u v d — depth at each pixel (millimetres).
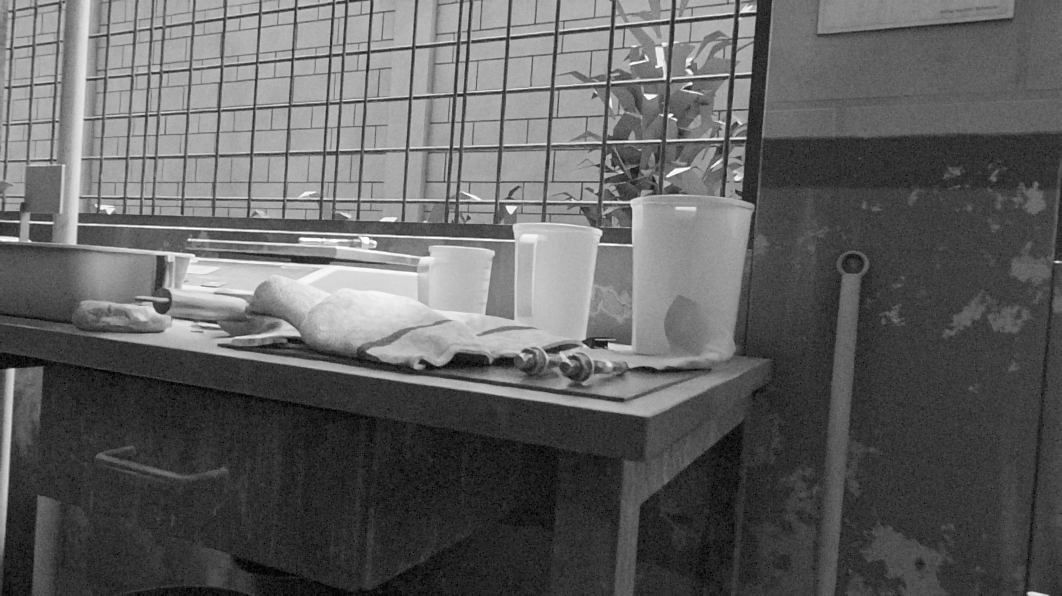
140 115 1696
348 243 1112
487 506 752
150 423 666
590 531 476
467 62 1301
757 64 1073
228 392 635
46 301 774
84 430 707
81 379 710
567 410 462
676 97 3049
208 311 700
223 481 625
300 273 957
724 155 1101
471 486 718
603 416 451
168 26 1659
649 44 3280
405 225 1345
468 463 709
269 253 1040
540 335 666
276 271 977
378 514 581
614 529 468
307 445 584
